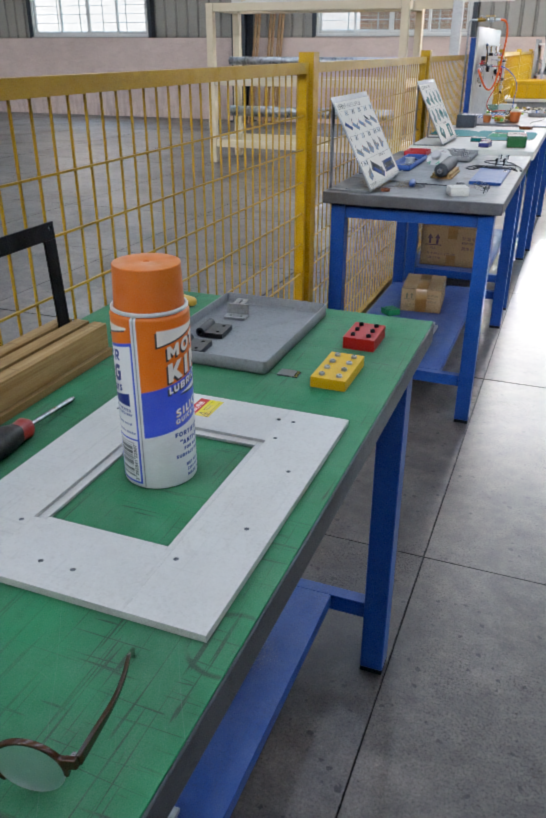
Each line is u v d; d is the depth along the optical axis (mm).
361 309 3425
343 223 2571
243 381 1086
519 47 11846
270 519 754
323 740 1472
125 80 1370
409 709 1541
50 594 658
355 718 1520
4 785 491
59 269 1132
